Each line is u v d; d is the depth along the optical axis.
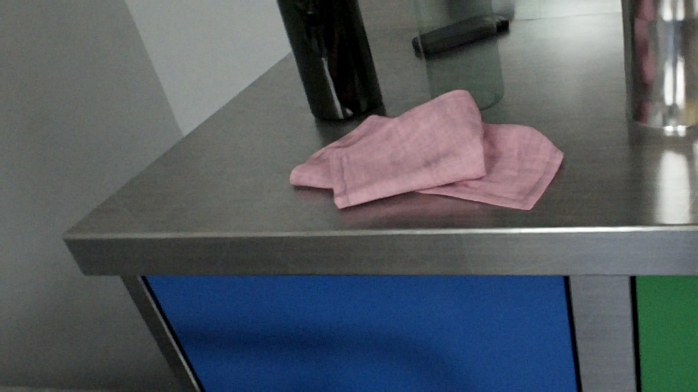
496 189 0.456
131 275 0.492
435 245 0.431
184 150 0.584
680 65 0.473
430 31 0.751
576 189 0.445
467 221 0.428
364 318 0.515
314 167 0.499
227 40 0.891
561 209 0.426
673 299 0.458
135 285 0.533
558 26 0.751
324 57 0.762
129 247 0.476
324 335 0.532
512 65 0.662
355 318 0.516
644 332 0.477
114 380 0.845
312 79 0.702
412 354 0.527
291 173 0.494
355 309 0.511
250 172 0.530
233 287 0.520
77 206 0.799
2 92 0.711
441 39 0.720
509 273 0.433
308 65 0.745
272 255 0.458
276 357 0.555
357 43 0.793
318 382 0.564
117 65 0.867
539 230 0.412
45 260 0.755
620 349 0.487
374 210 0.455
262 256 0.460
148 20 0.894
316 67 0.735
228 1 0.861
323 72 0.717
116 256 0.483
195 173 0.541
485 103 0.589
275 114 0.630
